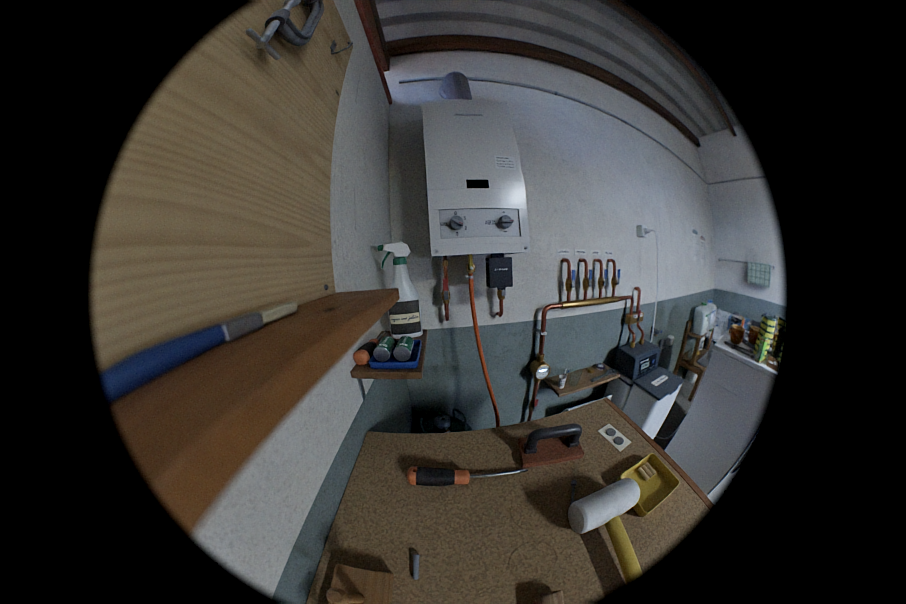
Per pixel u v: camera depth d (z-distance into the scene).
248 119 0.080
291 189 0.173
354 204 0.406
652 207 0.725
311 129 0.183
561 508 0.142
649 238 0.761
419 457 0.295
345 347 0.112
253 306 0.128
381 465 0.272
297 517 0.093
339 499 0.183
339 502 0.179
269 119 0.106
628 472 0.140
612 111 0.618
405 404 0.788
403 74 0.630
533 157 0.717
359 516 0.160
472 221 0.566
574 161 0.710
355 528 0.137
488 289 0.816
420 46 0.528
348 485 0.217
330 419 0.244
